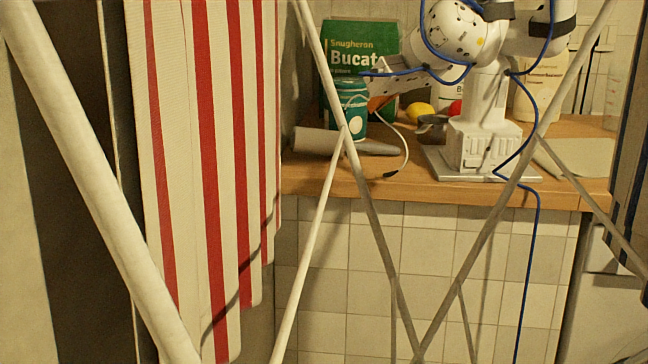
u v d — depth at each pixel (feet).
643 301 2.046
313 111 5.043
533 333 3.839
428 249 3.714
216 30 1.409
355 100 4.085
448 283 3.782
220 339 1.671
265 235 2.223
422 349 3.065
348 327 3.983
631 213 2.083
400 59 3.018
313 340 4.052
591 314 3.762
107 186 0.727
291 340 4.072
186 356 0.802
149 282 0.764
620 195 2.315
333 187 3.534
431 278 3.783
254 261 1.947
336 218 3.711
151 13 1.085
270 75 2.240
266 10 1.968
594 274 3.668
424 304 3.855
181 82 1.207
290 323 1.240
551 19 3.118
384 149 3.877
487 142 3.468
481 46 2.797
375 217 2.838
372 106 3.408
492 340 3.892
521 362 3.926
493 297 3.780
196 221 1.456
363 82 4.131
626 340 3.799
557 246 3.609
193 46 1.364
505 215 3.577
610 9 2.397
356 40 4.544
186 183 1.269
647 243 2.176
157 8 1.110
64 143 0.702
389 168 3.711
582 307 3.752
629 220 2.094
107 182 0.728
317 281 3.885
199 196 1.457
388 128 4.579
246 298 1.965
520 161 2.667
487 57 2.843
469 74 3.533
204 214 1.515
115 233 0.739
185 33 1.302
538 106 4.739
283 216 3.747
